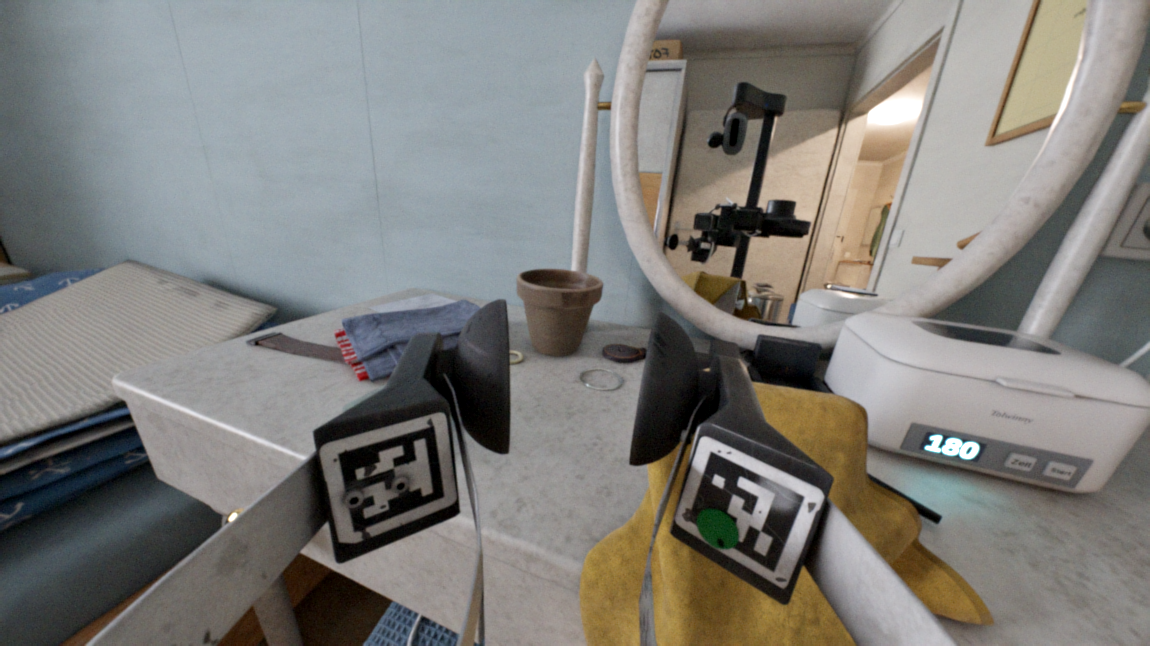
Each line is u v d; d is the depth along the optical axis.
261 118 0.747
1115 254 0.386
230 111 0.770
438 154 0.634
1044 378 0.260
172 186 0.916
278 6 0.653
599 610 0.194
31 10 0.899
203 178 0.865
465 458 0.060
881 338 0.316
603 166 0.547
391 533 0.058
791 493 0.052
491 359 0.074
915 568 0.196
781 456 0.053
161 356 0.636
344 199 0.737
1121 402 0.247
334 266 0.804
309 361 0.401
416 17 0.574
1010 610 0.192
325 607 0.821
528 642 0.245
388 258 0.744
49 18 0.884
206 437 0.317
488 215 0.637
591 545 0.213
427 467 0.060
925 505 0.261
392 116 0.642
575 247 0.511
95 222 1.099
